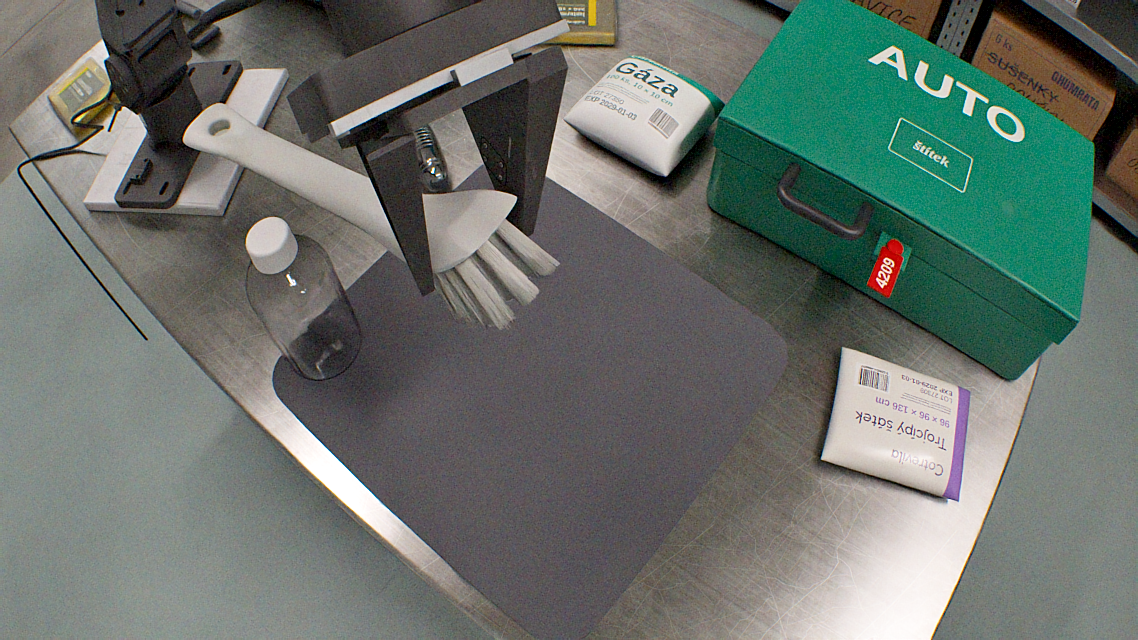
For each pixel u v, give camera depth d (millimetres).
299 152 394
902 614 433
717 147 534
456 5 254
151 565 1207
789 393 516
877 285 465
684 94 599
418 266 310
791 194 486
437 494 476
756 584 449
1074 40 1462
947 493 458
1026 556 1202
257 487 1296
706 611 441
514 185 326
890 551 456
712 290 553
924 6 1597
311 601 1194
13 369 1411
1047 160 499
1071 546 1202
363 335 535
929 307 517
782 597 444
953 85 536
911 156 492
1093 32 1252
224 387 519
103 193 603
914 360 527
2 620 1108
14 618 1115
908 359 528
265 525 1260
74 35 2083
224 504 1277
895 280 487
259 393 516
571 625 434
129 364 1422
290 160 391
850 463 472
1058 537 1214
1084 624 1114
